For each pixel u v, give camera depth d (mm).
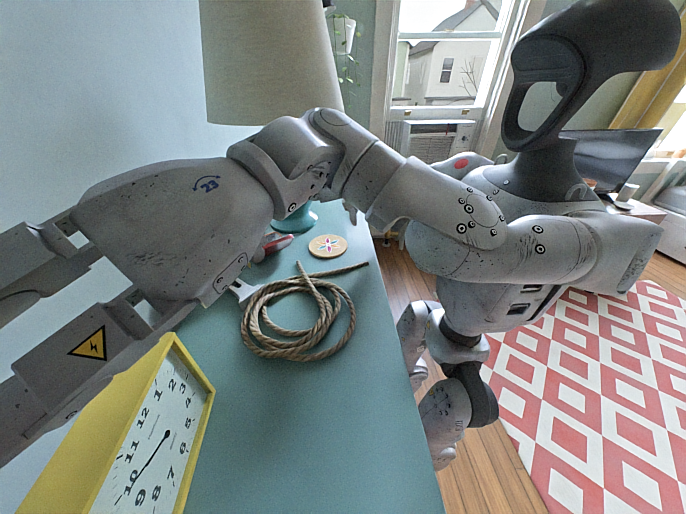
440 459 663
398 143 1867
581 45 216
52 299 242
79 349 96
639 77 1533
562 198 286
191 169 134
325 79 422
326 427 270
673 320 1451
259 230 142
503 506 827
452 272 188
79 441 158
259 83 377
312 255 544
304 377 317
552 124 262
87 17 285
